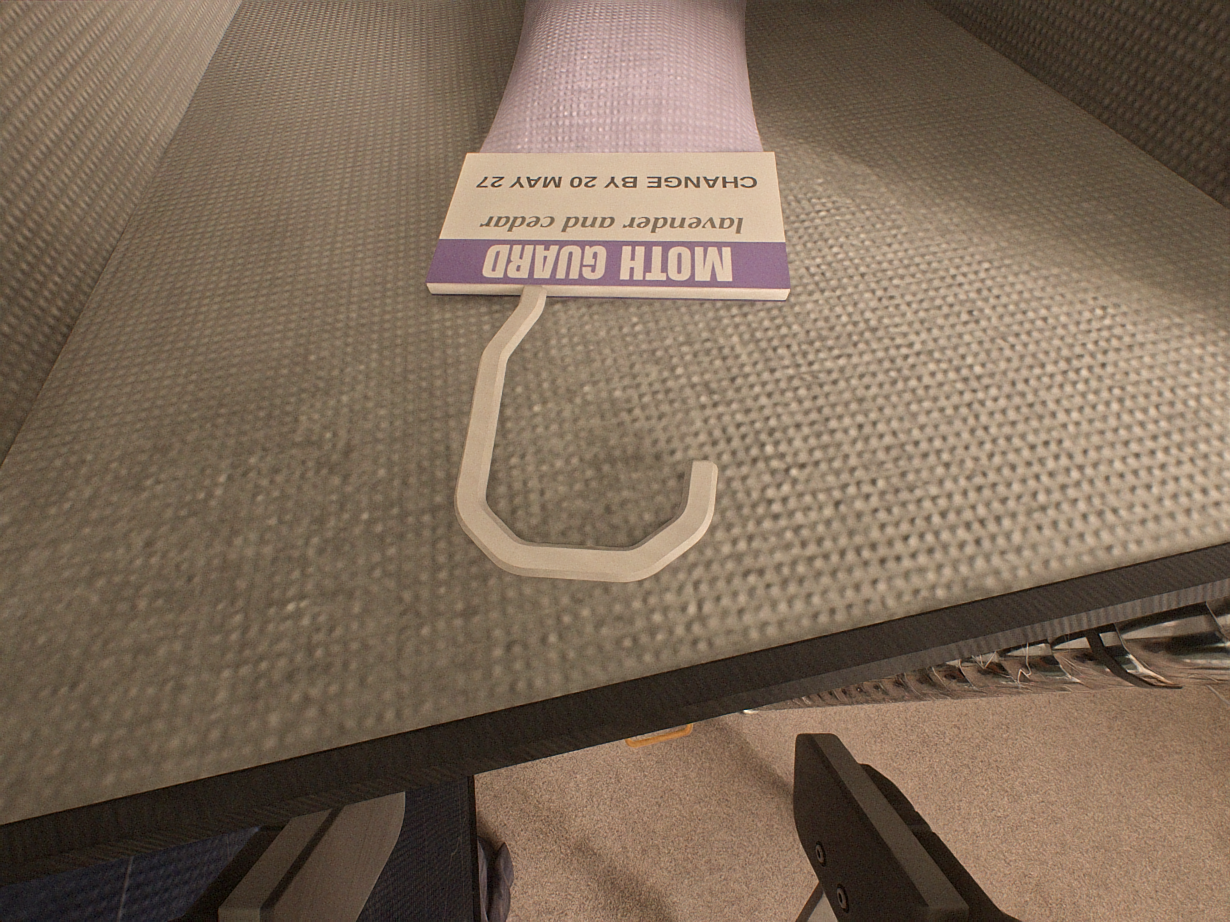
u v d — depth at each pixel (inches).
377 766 2.01
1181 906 30.64
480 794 35.20
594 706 2.08
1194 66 3.61
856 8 5.69
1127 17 3.93
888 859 2.56
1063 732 35.59
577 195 3.49
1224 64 3.46
